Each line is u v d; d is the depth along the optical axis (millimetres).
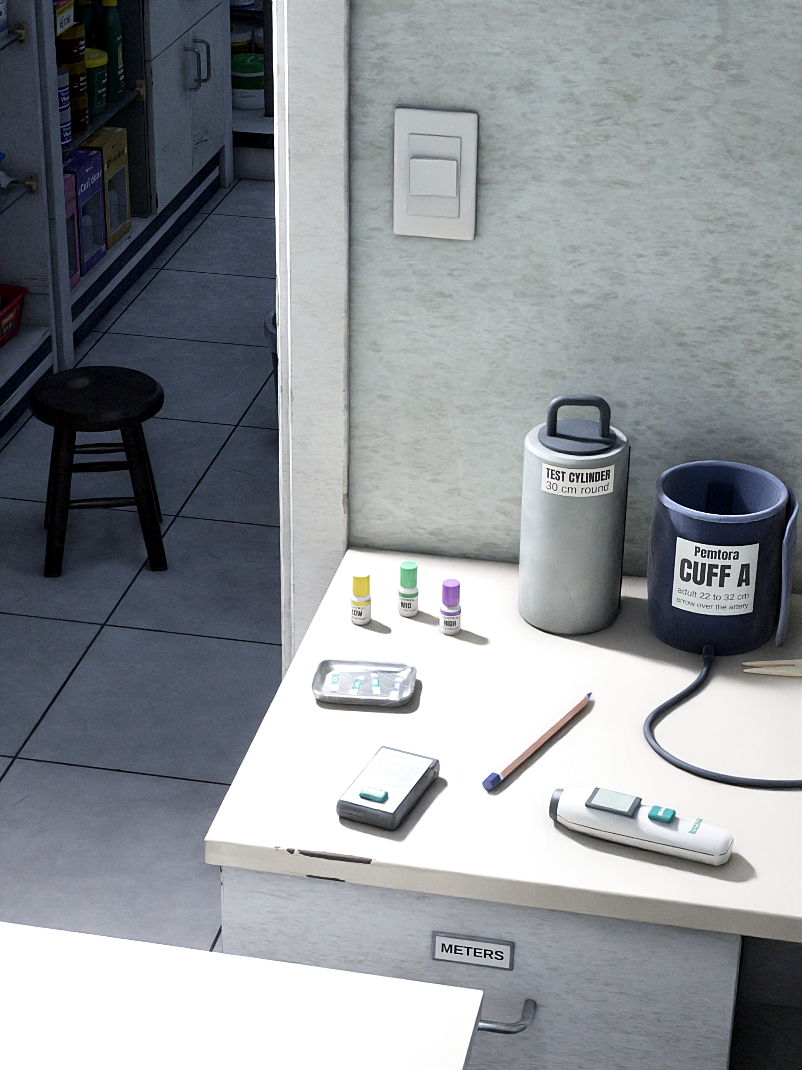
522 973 1737
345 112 1958
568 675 1946
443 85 1941
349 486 2140
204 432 4233
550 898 1672
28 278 4356
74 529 3856
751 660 1974
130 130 4932
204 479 4045
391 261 2026
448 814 1749
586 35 1895
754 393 2011
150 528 3693
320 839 1716
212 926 2844
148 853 2987
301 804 1759
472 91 1938
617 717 1884
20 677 3400
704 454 2048
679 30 1876
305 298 2047
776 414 2016
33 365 4323
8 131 4223
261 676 3412
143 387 3673
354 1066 1532
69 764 3182
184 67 5100
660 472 2066
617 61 1899
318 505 2143
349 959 1767
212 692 3368
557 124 1935
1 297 4361
